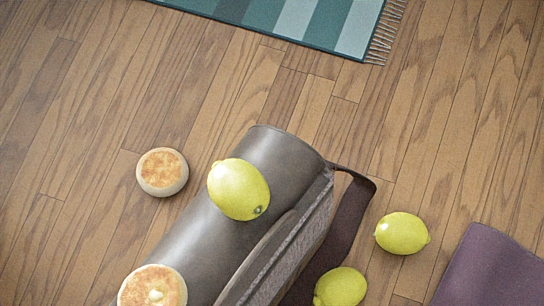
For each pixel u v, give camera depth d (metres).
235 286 0.916
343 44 1.280
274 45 1.284
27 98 1.251
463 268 1.146
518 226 1.206
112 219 1.197
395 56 1.282
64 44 1.279
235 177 0.841
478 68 1.280
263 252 0.929
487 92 1.268
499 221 1.207
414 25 1.300
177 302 0.838
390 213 1.207
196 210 0.930
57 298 1.162
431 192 1.218
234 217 0.859
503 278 1.155
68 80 1.261
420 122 1.250
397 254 1.190
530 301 1.158
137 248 1.185
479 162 1.234
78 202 1.203
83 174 1.216
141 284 0.858
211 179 0.855
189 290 0.875
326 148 1.235
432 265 1.186
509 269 1.161
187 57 1.275
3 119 1.240
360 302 1.169
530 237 1.201
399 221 1.130
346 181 1.220
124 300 0.853
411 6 1.310
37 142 1.230
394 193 1.216
